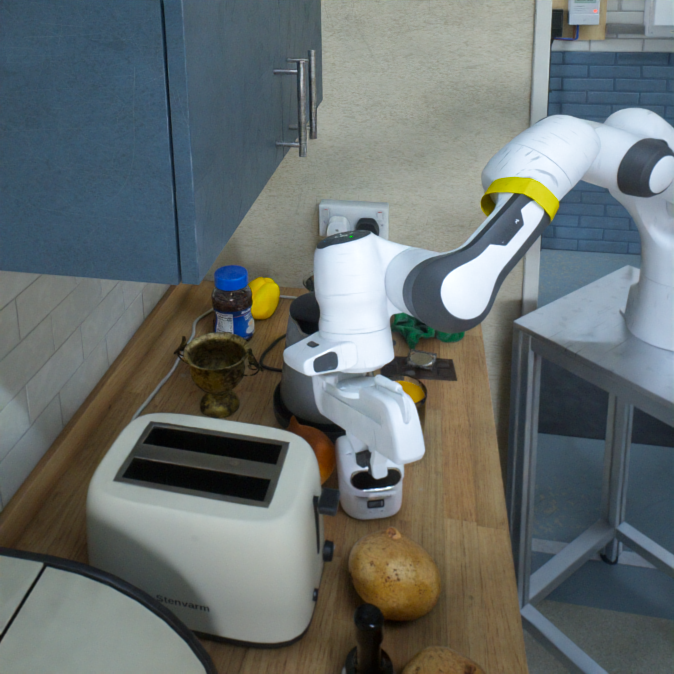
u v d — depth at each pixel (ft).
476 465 3.345
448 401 3.814
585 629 5.067
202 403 3.778
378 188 4.890
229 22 2.467
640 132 3.517
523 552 4.730
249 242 5.176
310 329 3.925
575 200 11.026
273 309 4.647
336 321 2.731
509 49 4.518
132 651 2.106
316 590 2.585
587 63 10.569
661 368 3.947
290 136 3.596
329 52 4.759
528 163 3.065
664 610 5.197
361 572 2.560
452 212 4.819
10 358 2.965
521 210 2.822
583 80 10.627
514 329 4.471
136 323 4.256
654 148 3.222
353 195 4.937
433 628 2.557
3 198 2.243
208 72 2.238
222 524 2.426
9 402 2.967
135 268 2.199
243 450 2.823
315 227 5.046
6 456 2.948
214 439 2.846
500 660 2.439
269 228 5.120
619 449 5.338
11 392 2.975
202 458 2.712
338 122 4.848
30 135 2.176
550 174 3.044
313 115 3.498
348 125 4.838
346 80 4.775
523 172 3.013
